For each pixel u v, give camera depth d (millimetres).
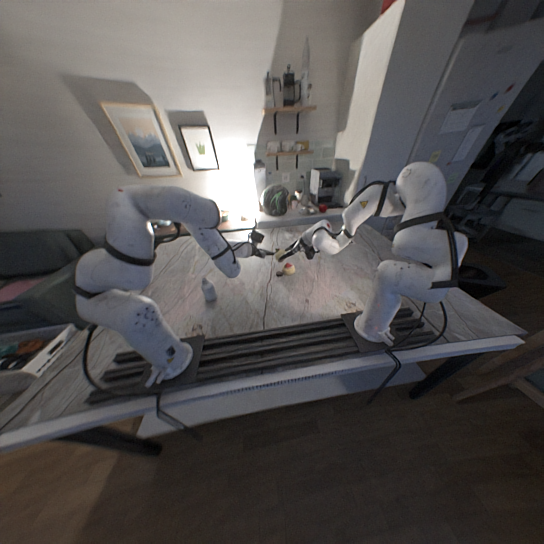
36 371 1364
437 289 448
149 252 438
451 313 783
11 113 1464
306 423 1167
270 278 1025
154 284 1024
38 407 580
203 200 487
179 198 417
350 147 1603
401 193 548
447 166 1562
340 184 1861
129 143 1600
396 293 522
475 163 3354
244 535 883
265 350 654
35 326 1585
